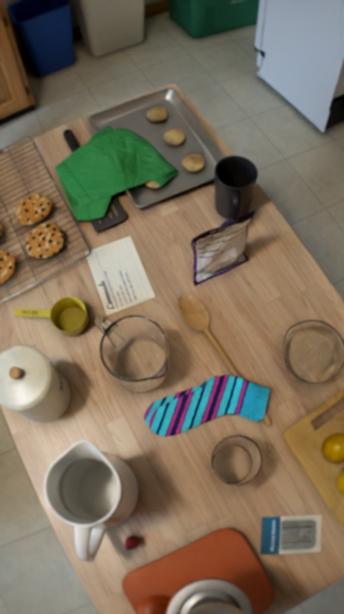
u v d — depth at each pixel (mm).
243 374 847
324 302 903
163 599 650
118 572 698
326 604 1249
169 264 945
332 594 1263
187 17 2324
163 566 684
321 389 829
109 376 851
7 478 1462
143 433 805
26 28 1967
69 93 2240
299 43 1807
